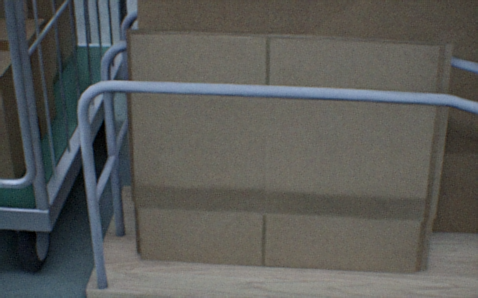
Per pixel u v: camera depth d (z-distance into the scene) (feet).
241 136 4.831
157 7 5.000
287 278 5.099
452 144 5.194
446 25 4.868
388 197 4.906
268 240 5.110
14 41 4.227
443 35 4.896
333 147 4.802
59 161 5.336
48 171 5.211
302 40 4.547
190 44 4.621
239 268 5.185
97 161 6.550
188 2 4.968
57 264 5.461
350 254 5.096
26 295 5.194
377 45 4.514
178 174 4.976
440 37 4.904
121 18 6.701
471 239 5.403
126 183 6.281
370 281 5.063
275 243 5.115
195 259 5.220
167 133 4.867
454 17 4.841
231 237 5.126
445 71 4.578
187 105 4.780
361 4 4.869
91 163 4.560
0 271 5.395
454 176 5.288
